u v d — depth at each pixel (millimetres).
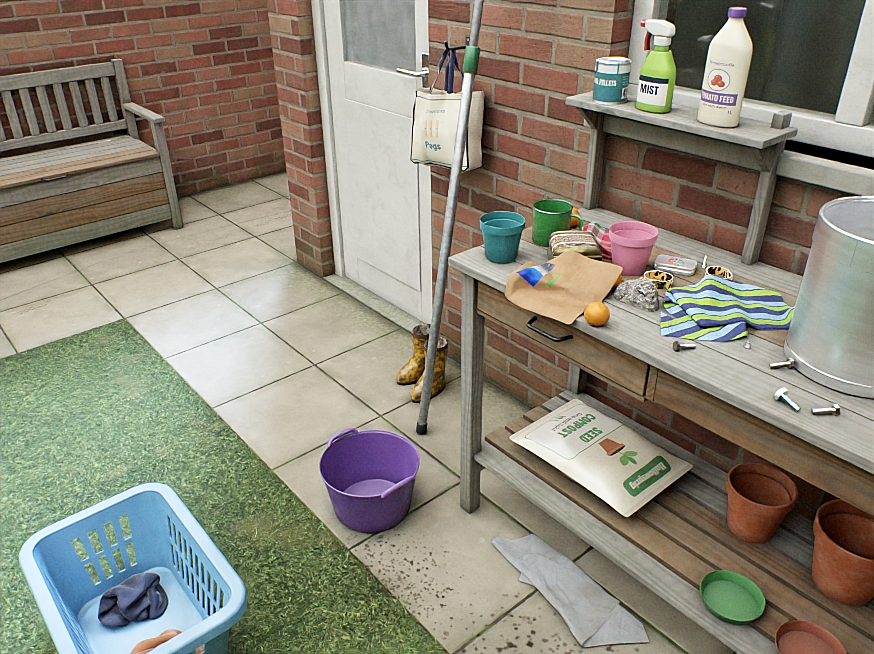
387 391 2781
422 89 2408
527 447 2062
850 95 1579
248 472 2396
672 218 1938
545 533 2146
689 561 1760
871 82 1540
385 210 3138
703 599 1634
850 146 1614
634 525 1864
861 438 1187
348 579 2010
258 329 3201
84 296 3497
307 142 3294
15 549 2122
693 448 2147
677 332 1480
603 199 2096
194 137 4578
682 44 2618
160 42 4233
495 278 1710
